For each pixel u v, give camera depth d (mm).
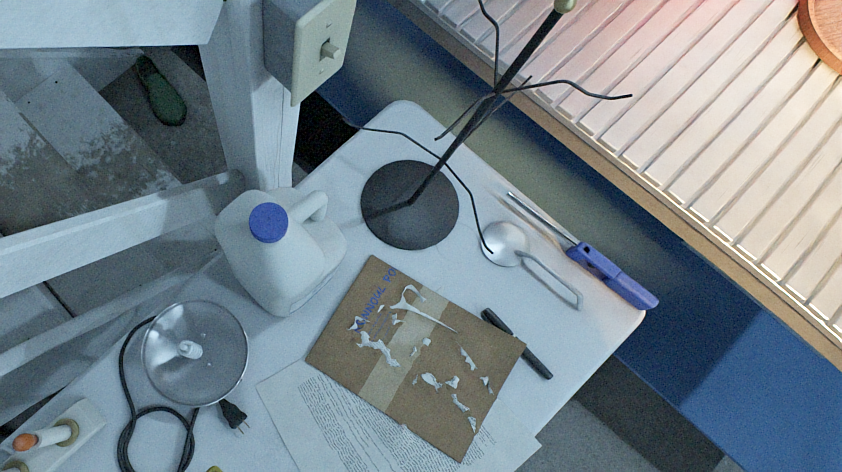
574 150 848
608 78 805
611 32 826
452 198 840
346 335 786
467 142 1424
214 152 1686
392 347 778
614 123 787
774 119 783
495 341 775
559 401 763
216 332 739
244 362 710
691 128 781
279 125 620
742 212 747
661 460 1429
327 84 1478
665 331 1286
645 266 1328
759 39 819
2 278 496
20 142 1278
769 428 1225
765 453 1211
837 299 713
